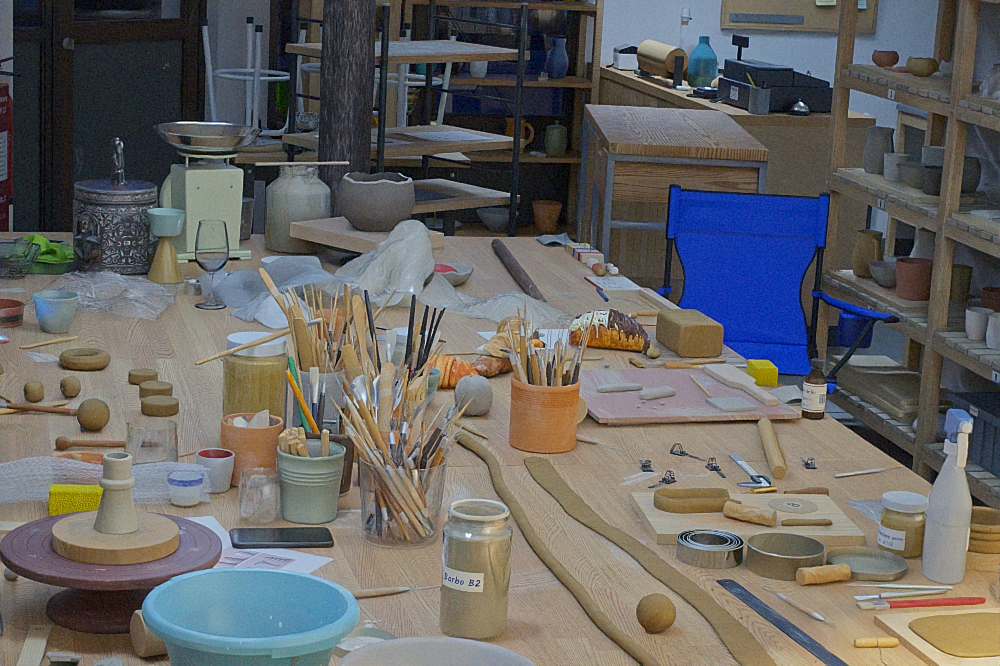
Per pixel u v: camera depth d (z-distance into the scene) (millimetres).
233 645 2360
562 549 3130
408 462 3047
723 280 6203
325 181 6666
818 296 6209
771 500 3366
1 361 4075
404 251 4830
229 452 3331
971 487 6040
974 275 6871
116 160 4954
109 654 2629
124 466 2714
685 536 3137
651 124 6943
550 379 3648
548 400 3613
